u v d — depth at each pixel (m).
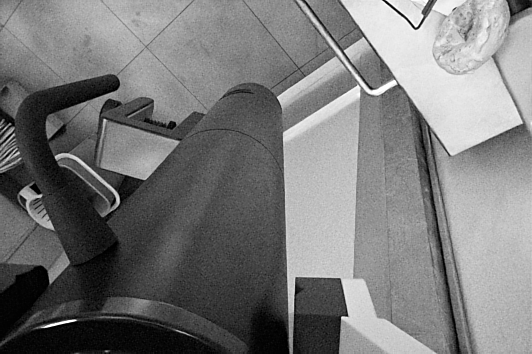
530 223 1.756
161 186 0.119
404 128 0.825
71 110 1.829
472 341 0.506
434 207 0.677
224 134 0.176
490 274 1.974
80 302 0.067
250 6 1.421
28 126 0.080
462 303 0.534
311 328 0.077
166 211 0.100
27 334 0.064
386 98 0.963
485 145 1.577
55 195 0.080
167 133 0.206
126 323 0.063
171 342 0.064
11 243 2.033
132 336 0.064
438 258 0.581
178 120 1.759
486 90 0.589
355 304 0.080
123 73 1.669
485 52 0.457
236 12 1.442
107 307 0.065
